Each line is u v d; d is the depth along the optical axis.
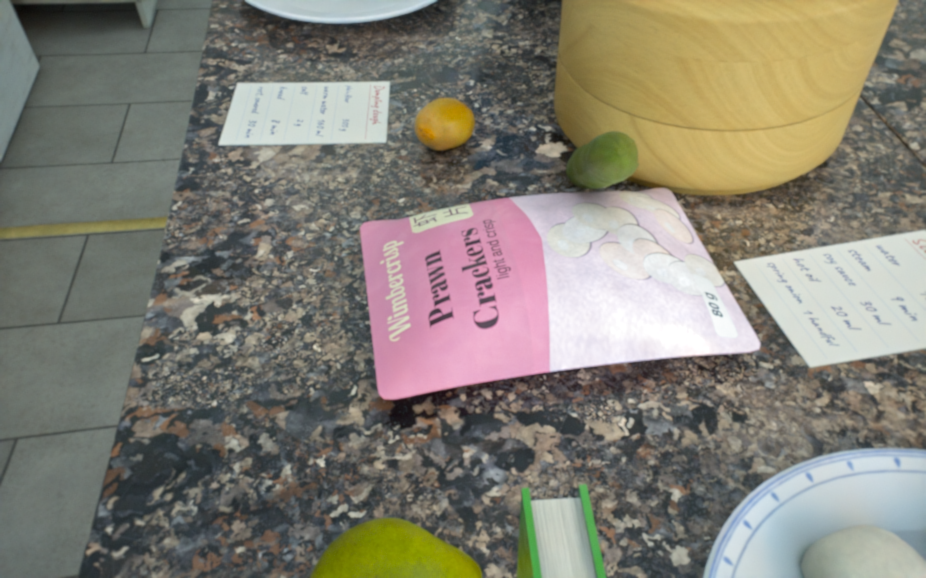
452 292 0.534
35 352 1.774
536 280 0.530
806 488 0.455
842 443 0.504
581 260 0.542
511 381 0.539
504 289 0.527
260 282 0.610
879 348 0.558
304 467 0.493
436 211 0.610
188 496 0.481
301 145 0.740
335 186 0.695
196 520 0.470
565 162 0.717
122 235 2.047
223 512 0.473
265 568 0.449
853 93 0.653
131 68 2.629
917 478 0.462
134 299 1.885
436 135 0.700
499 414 0.520
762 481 0.485
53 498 1.522
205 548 0.458
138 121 2.414
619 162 0.524
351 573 0.385
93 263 1.974
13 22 2.474
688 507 0.472
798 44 0.581
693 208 0.669
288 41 0.878
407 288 0.555
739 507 0.443
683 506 0.473
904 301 0.589
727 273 0.612
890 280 0.604
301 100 0.793
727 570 0.420
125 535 0.465
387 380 0.517
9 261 1.981
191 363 0.554
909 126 0.745
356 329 0.574
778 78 0.598
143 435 0.513
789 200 0.674
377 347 0.538
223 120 0.769
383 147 0.737
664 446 0.502
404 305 0.547
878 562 0.398
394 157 0.726
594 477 0.486
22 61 2.490
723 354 0.555
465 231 0.573
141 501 0.480
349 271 0.618
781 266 0.616
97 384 1.708
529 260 0.542
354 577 0.384
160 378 0.545
